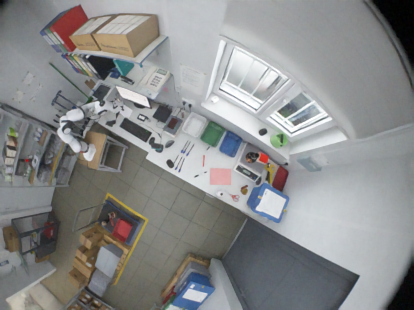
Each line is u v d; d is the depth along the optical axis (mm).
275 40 347
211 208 2207
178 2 354
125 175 2237
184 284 1522
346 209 488
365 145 356
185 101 1278
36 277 1136
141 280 2027
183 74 937
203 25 458
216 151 1438
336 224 524
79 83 1691
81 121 2217
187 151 1433
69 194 2169
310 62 324
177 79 1037
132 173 2243
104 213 2014
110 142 2155
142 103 1424
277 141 1079
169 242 2134
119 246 1965
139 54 582
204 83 935
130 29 432
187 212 2194
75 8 316
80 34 443
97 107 1096
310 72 365
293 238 877
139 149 2286
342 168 644
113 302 1906
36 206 1655
